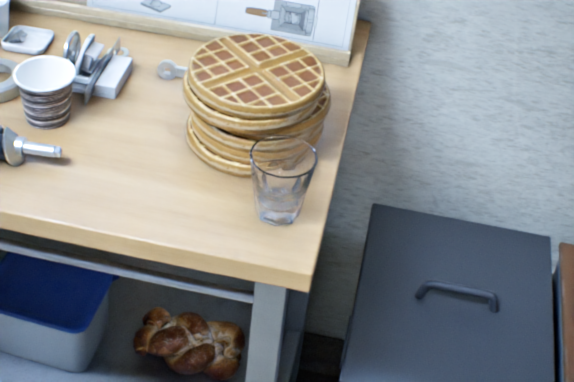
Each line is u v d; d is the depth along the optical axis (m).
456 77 1.583
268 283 1.106
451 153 1.682
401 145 1.692
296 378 2.069
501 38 1.521
